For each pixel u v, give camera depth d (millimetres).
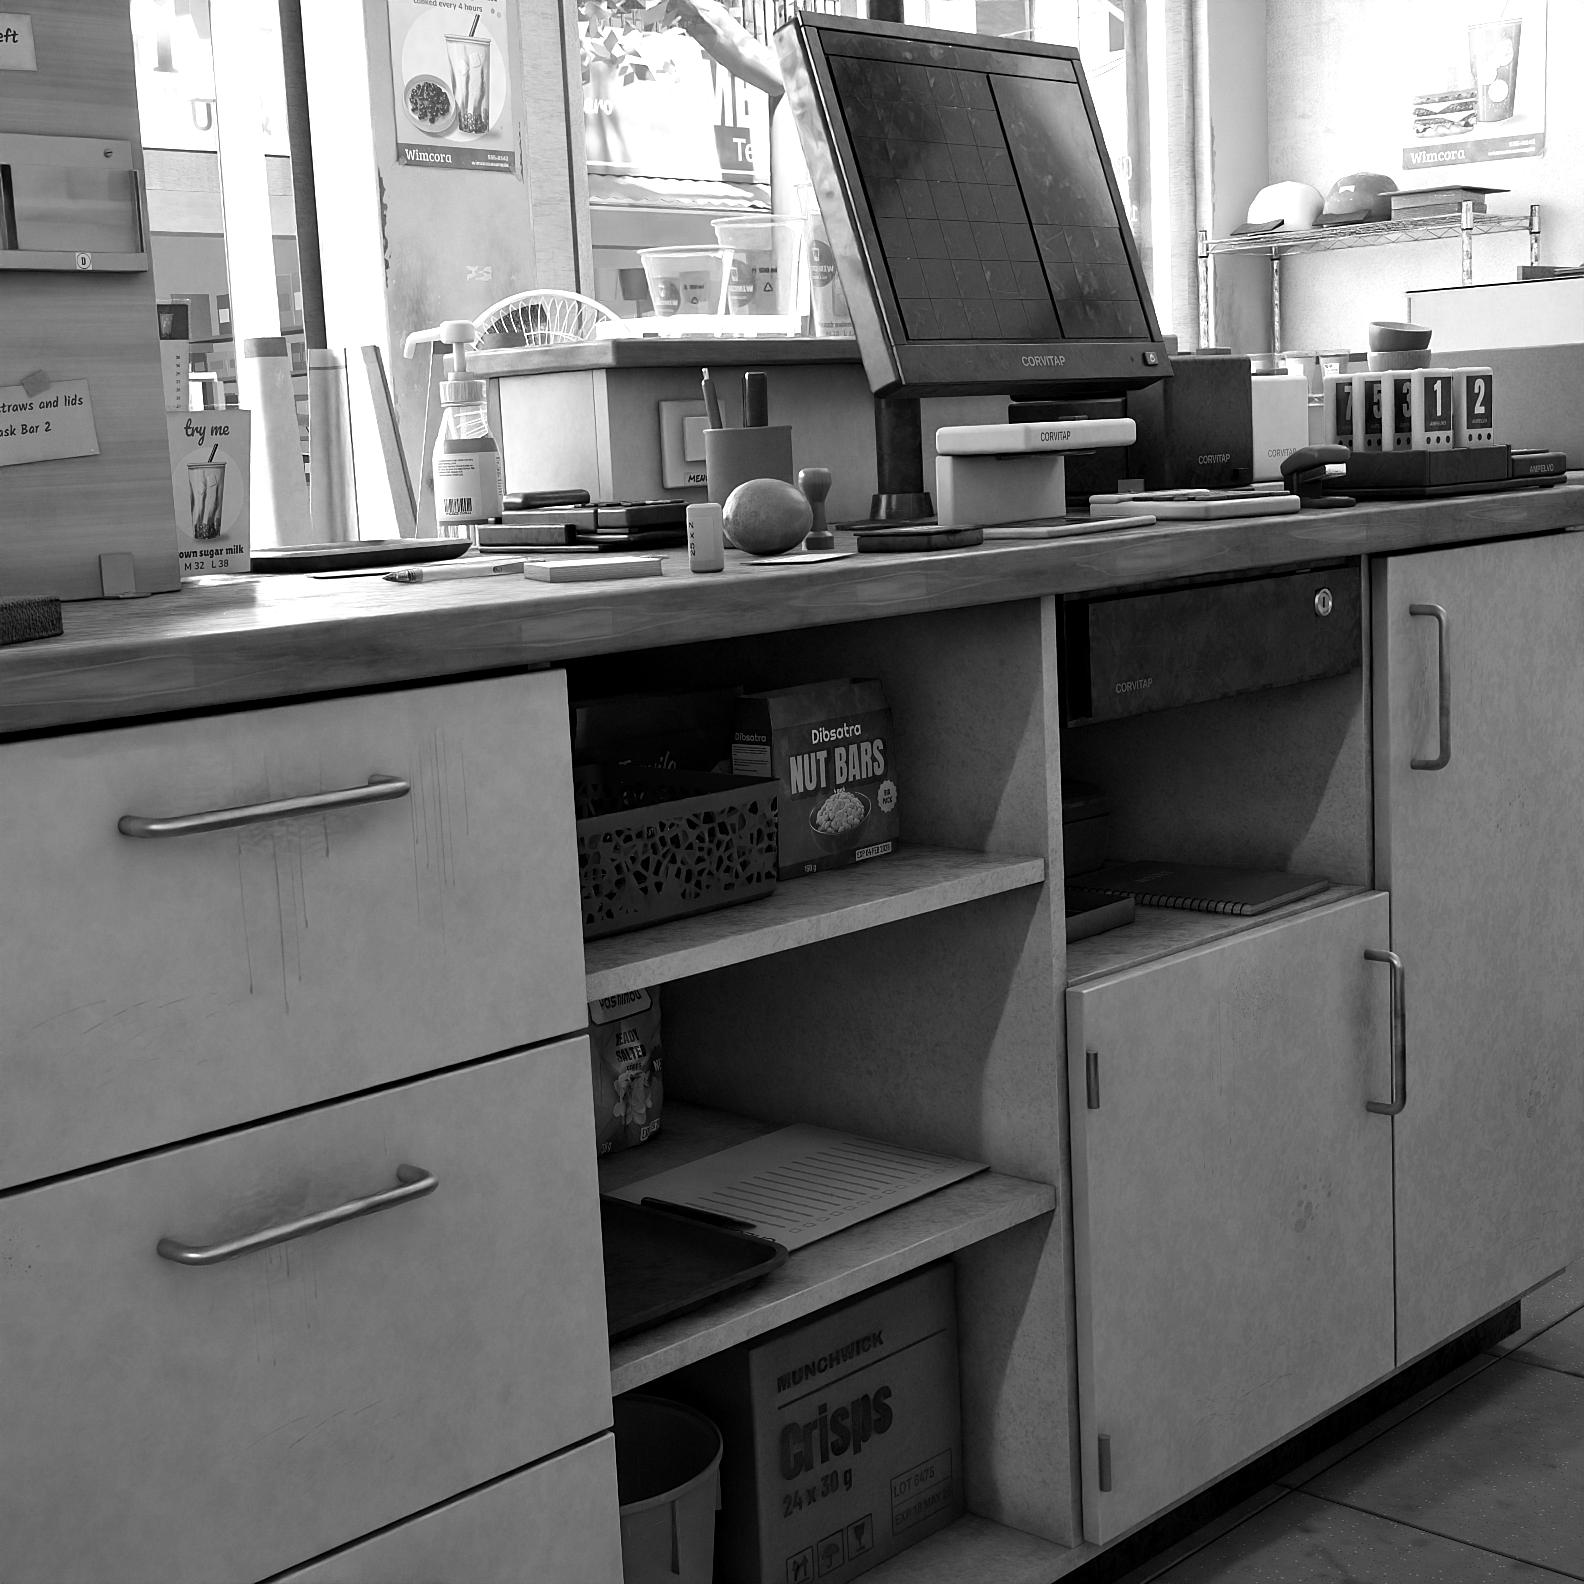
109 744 1214
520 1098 1427
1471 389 2258
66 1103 1210
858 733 1827
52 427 1583
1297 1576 2044
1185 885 2141
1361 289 6787
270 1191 1303
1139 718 2301
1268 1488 2214
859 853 1837
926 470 2438
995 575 1698
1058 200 2120
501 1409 1433
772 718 1755
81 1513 1233
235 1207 1287
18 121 1553
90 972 1215
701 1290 1609
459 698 1373
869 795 1842
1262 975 2003
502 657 1381
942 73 2049
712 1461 1692
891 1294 1875
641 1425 1814
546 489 2197
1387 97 6648
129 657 1207
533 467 2206
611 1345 1572
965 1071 1905
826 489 1819
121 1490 1249
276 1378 1314
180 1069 1257
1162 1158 1916
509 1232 1428
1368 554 2116
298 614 1358
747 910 1669
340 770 1317
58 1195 1211
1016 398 2362
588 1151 1469
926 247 1976
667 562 1744
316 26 4766
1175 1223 1936
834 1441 1830
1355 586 2082
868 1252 1726
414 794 1354
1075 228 2128
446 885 1375
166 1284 1260
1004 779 1834
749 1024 2074
